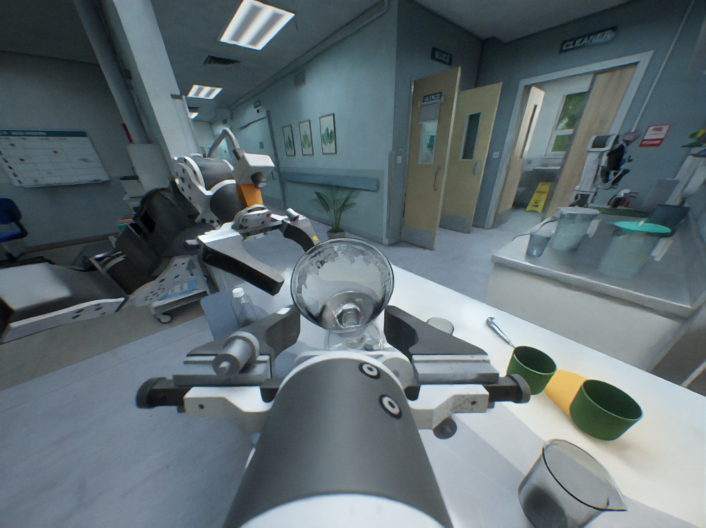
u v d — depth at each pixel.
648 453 0.414
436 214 3.007
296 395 0.070
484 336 0.687
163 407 1.307
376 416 0.060
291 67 3.838
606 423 0.405
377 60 2.616
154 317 2.067
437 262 2.891
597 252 0.937
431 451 0.428
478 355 0.118
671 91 2.264
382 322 0.760
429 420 0.092
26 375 1.540
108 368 1.569
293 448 0.052
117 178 4.083
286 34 2.900
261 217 0.294
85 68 3.485
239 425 0.091
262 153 5.909
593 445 0.428
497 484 0.383
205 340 1.781
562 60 2.743
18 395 1.407
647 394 0.512
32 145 3.410
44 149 3.488
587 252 0.941
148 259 0.323
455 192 3.779
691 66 1.130
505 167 3.564
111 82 1.956
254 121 5.669
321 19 2.610
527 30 2.772
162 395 0.102
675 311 0.629
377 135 2.955
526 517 0.348
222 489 0.973
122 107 2.039
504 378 0.112
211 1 2.245
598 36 2.487
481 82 3.421
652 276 0.754
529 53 2.938
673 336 0.654
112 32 2.268
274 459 0.051
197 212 0.334
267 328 0.143
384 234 3.443
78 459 1.090
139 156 2.031
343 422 0.056
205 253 0.234
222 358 0.095
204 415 0.096
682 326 0.633
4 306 0.224
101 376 1.512
